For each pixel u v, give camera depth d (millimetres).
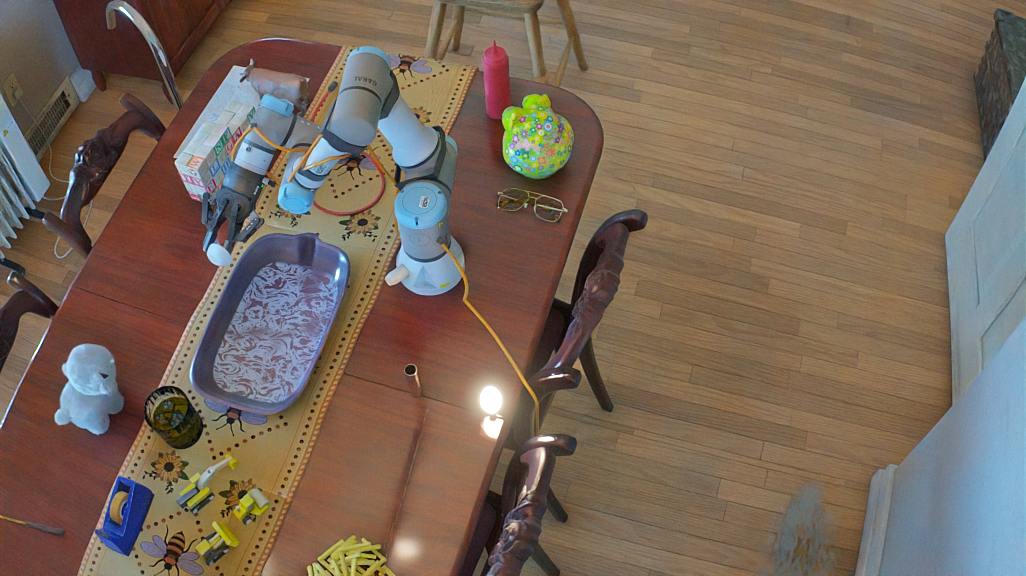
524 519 1357
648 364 2442
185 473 1498
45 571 1387
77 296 1707
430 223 1534
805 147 2846
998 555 1269
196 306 1686
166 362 1620
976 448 1553
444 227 1576
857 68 3050
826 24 3180
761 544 2154
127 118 1897
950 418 1771
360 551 1411
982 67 2936
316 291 1684
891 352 2431
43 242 2737
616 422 2353
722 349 2459
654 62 3067
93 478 1492
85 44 2855
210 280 1717
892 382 2380
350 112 1378
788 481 2242
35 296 1672
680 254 2632
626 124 2911
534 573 2141
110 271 1738
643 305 2542
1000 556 1259
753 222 2688
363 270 1717
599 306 1563
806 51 3096
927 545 1672
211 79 2026
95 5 2654
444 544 1428
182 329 1659
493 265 1716
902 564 1799
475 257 1727
